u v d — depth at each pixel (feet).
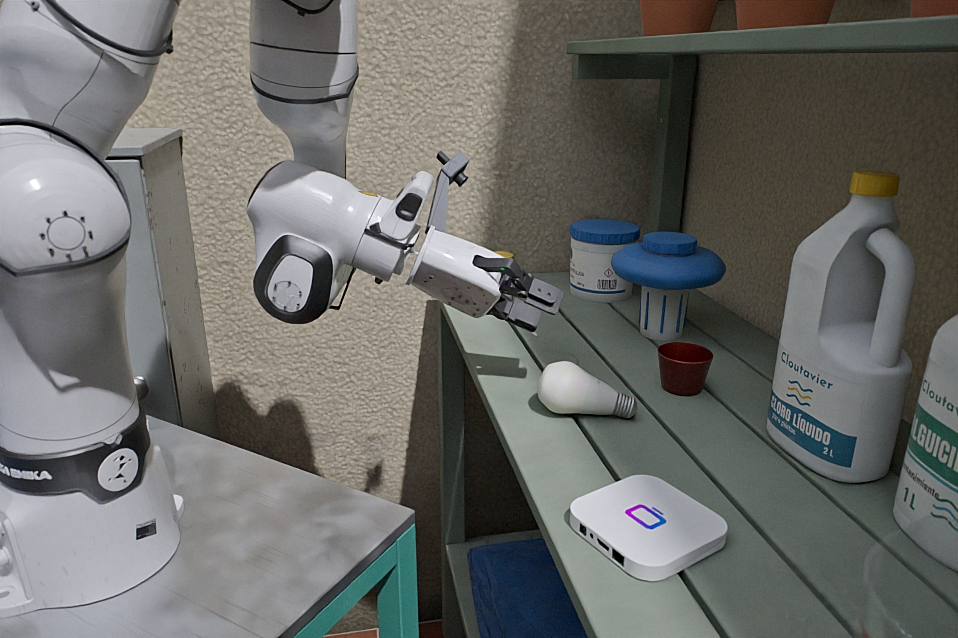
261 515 2.412
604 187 4.449
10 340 1.754
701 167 4.100
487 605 4.225
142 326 3.313
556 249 4.527
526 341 3.376
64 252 1.565
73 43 1.687
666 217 4.294
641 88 4.284
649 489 2.122
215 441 2.876
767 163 3.470
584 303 3.896
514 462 2.398
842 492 2.202
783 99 3.315
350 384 4.568
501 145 4.238
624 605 1.743
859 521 2.078
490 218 4.376
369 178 4.156
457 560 4.627
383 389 4.623
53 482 1.915
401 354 4.565
